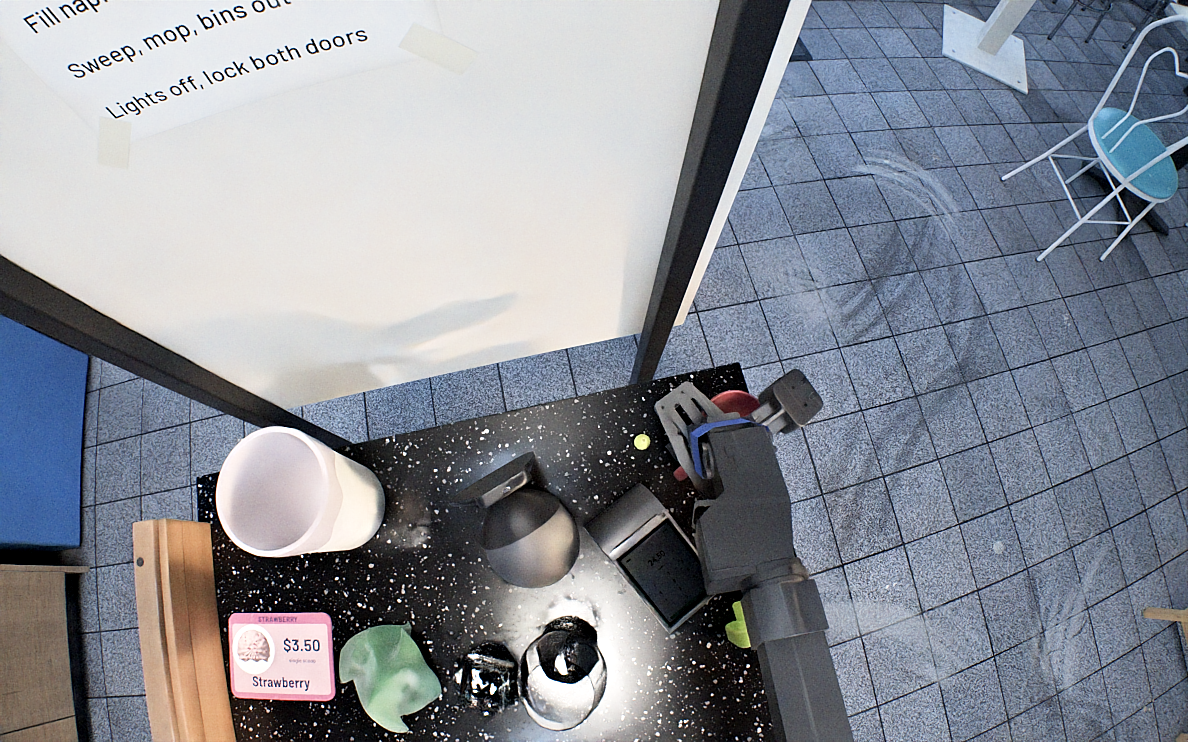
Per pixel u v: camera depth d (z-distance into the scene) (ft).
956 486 4.630
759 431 1.269
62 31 0.586
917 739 3.945
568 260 1.711
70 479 4.426
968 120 6.055
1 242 0.909
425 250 1.472
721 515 1.138
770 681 0.948
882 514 4.567
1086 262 5.418
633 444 2.192
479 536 2.082
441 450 2.186
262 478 1.772
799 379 1.570
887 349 5.052
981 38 6.382
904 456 4.726
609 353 5.039
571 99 1.063
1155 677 3.948
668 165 1.347
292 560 2.043
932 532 4.506
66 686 3.652
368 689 1.759
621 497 2.029
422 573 2.037
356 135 1.012
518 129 1.115
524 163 1.227
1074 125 6.149
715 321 5.137
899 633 4.242
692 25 0.929
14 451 3.794
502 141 1.139
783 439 4.787
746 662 1.929
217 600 1.984
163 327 1.455
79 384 4.783
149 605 1.671
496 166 1.214
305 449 1.825
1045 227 5.556
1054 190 5.745
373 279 1.544
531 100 1.042
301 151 1.007
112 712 3.951
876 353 5.038
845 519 4.560
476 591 2.018
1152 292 5.313
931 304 5.208
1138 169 4.056
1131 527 4.443
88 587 4.310
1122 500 4.535
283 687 1.877
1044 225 5.565
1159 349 5.070
